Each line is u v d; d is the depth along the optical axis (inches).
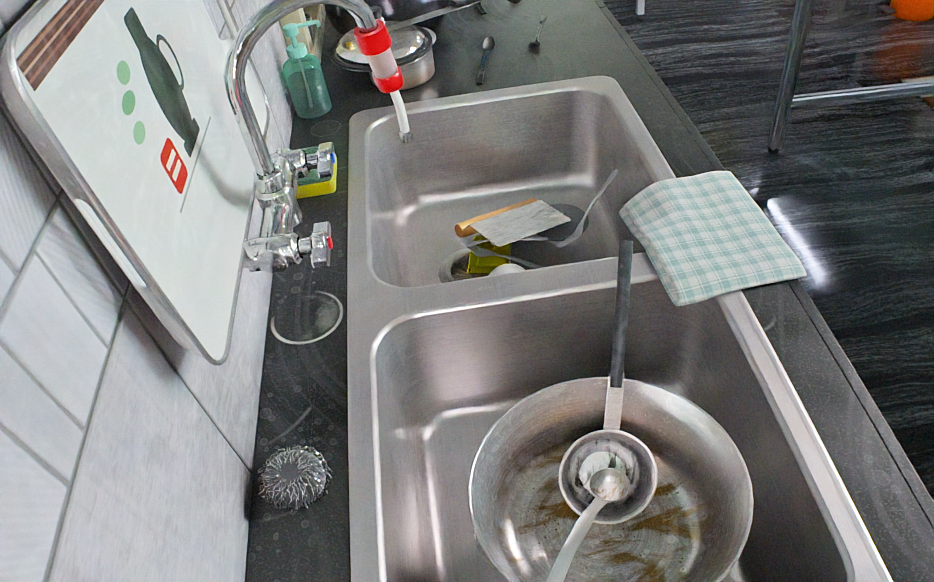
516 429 27.65
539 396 27.53
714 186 35.60
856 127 91.29
